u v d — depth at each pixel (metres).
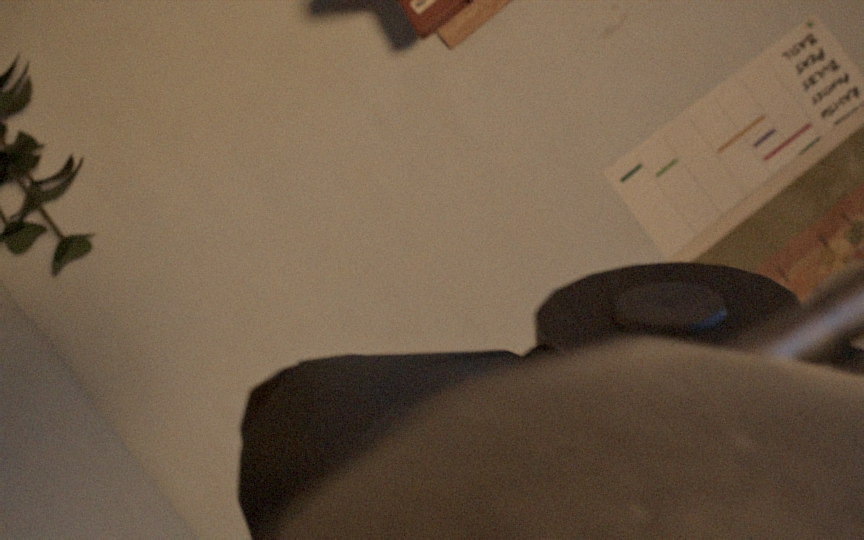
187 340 2.797
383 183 2.710
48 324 2.836
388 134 2.699
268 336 2.773
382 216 2.717
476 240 2.696
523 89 2.655
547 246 2.679
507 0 2.609
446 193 2.695
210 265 2.774
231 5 2.715
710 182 2.623
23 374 2.684
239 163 2.745
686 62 2.608
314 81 2.708
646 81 2.622
